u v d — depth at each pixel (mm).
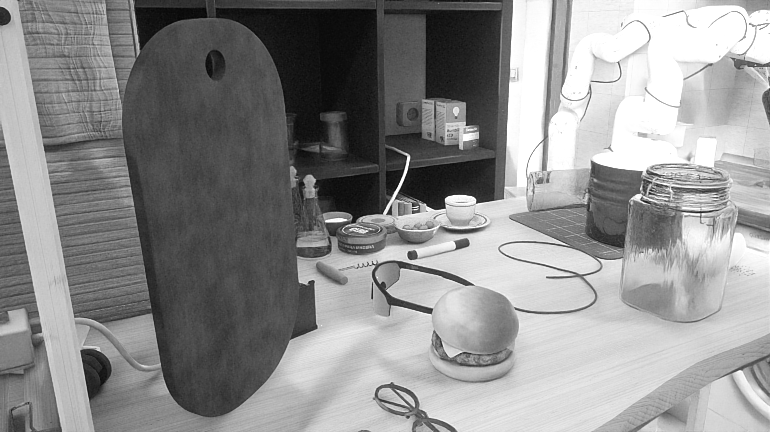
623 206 1089
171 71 511
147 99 491
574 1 2368
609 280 976
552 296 920
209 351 597
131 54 777
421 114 1803
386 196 1535
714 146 2142
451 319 692
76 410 367
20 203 326
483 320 689
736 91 2478
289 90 1625
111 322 851
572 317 852
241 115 601
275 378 709
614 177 1087
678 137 2205
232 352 632
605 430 616
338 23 1497
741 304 887
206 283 582
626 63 2189
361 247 1092
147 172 499
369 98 1401
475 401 662
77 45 735
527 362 738
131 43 775
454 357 693
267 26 1555
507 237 1182
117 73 774
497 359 694
